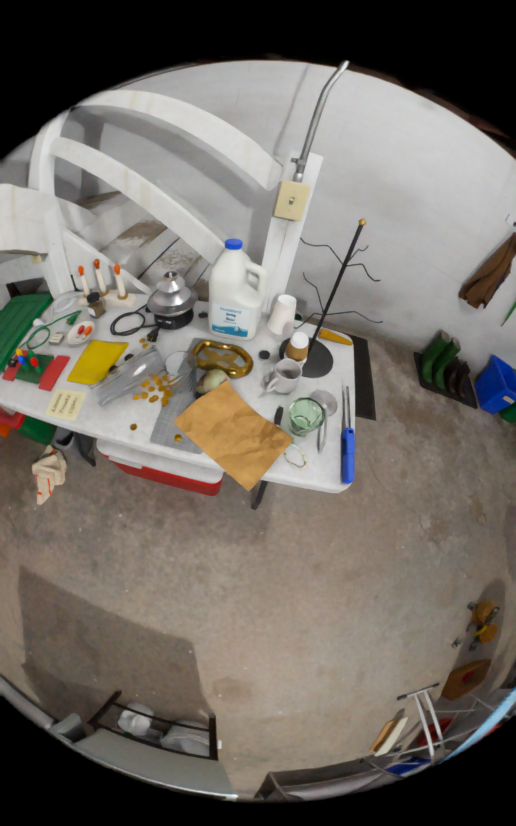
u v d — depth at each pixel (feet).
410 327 6.198
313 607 3.686
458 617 3.690
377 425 5.465
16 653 1.656
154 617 3.203
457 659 3.128
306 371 2.569
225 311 2.308
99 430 1.984
